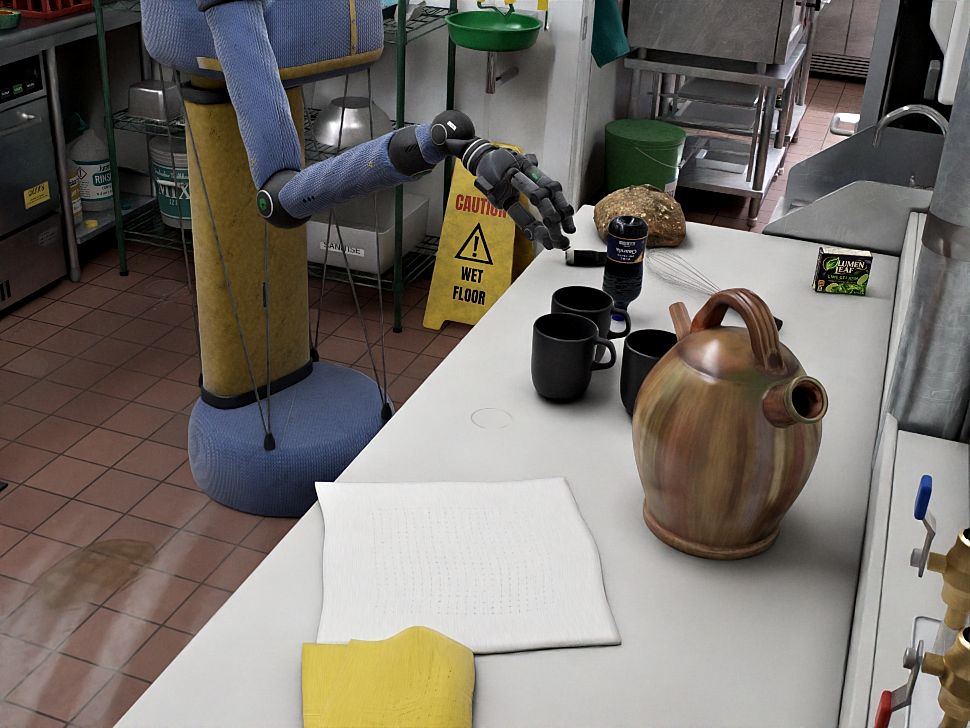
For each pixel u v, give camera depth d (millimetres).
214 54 2505
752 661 1160
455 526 1336
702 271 2058
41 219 3902
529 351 1748
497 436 1525
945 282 1329
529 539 1320
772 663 1159
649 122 4750
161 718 1055
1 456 3100
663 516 1315
